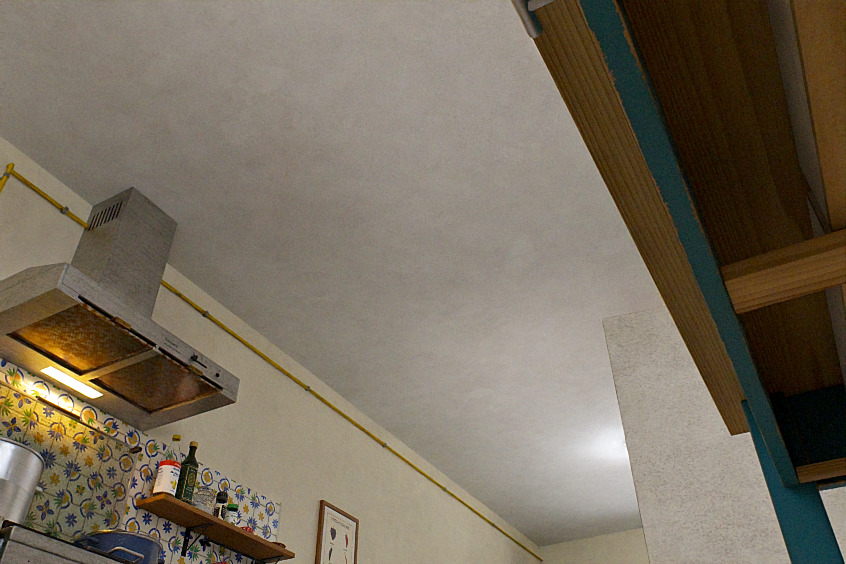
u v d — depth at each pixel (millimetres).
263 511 3339
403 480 4594
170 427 3002
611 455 4921
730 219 828
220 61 2464
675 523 2487
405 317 3642
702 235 624
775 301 701
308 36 2392
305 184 2917
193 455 3067
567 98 694
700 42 647
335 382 4134
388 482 4422
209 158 2805
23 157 2770
